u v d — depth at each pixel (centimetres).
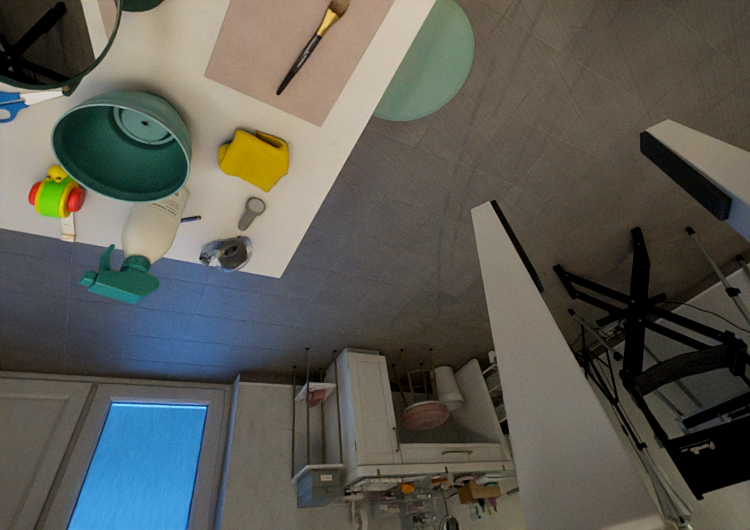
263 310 226.8
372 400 246.1
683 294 292.3
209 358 253.4
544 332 9.1
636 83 159.9
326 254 202.1
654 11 140.2
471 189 186.4
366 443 224.8
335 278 216.8
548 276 249.4
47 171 62.3
